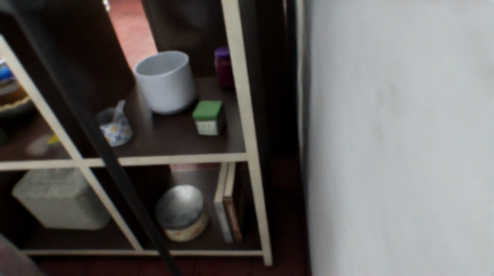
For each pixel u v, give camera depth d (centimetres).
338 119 33.7
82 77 72.6
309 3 57.4
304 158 97.3
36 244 105.3
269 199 101.8
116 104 87.2
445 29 11.0
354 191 27.4
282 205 118.9
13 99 86.0
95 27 78.7
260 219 83.0
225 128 74.7
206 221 103.4
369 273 23.5
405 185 15.5
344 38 28.3
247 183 117.0
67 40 68.0
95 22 78.8
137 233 95.4
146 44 276.9
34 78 58.4
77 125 70.0
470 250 10.2
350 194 29.2
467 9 9.7
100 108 79.3
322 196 52.6
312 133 65.6
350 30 25.8
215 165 140.9
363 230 24.8
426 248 13.5
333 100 36.4
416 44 13.4
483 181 9.4
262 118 87.5
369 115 21.5
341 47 29.9
